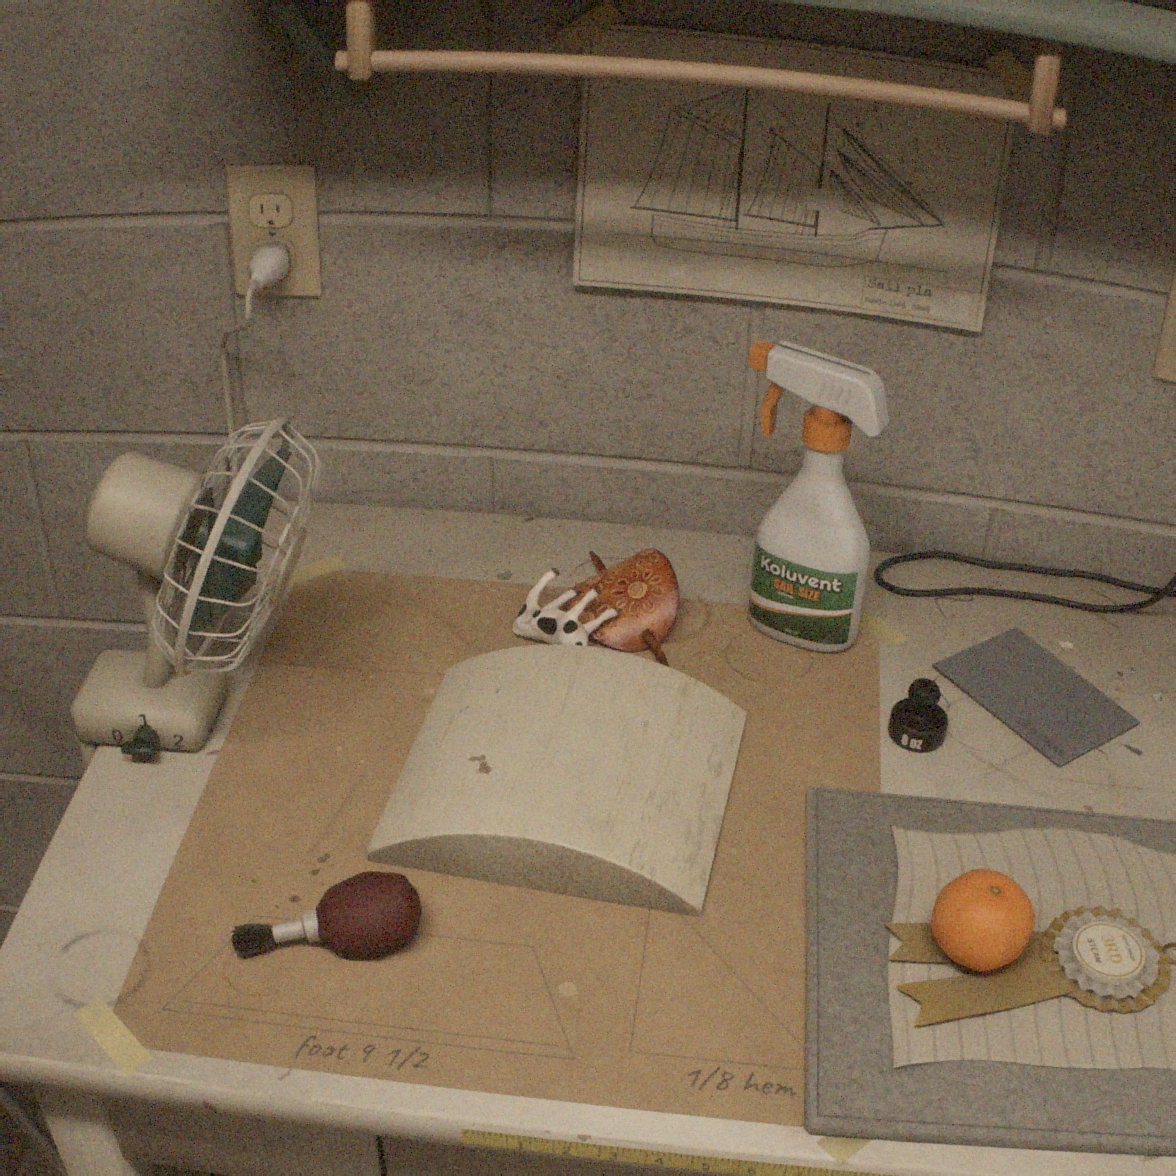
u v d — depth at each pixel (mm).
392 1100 887
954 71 975
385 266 1146
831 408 1037
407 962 955
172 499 946
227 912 978
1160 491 1203
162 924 969
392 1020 925
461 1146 947
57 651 1458
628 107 1029
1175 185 1013
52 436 1286
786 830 1040
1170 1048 909
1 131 1071
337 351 1204
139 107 1055
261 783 1057
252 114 1057
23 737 1544
